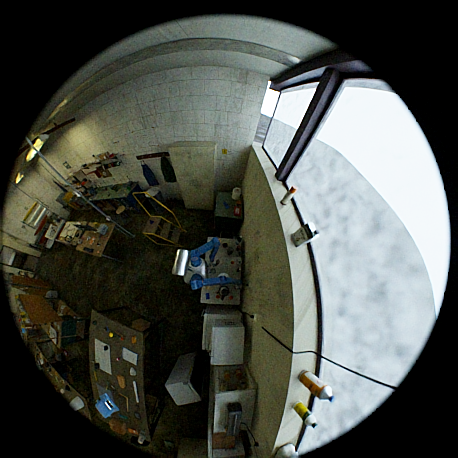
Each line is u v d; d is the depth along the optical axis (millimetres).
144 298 1874
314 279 558
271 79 567
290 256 615
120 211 2136
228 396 406
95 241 1493
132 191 2318
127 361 685
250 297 1229
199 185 2230
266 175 1034
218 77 583
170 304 1928
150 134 1308
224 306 1699
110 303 1611
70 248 1834
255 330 892
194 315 1901
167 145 1603
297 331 410
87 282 1627
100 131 838
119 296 1750
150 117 1010
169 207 3060
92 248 1413
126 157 1624
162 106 890
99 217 2588
